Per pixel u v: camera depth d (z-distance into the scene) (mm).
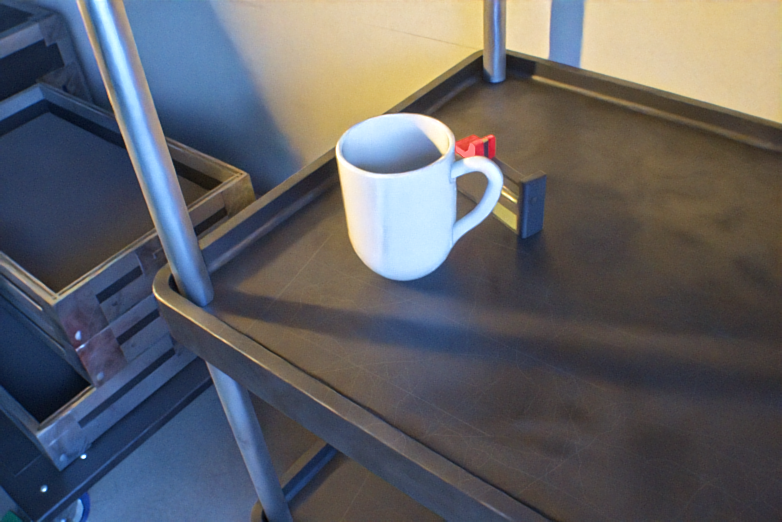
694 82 706
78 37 1490
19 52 1277
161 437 1077
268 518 759
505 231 593
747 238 564
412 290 548
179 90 1345
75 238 948
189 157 999
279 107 1173
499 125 720
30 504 834
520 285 543
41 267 906
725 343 484
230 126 1301
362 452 448
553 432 442
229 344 489
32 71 1311
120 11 407
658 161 654
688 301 517
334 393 450
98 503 994
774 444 420
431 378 482
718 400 449
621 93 730
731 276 533
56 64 1345
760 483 402
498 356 492
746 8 633
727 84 685
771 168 634
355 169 481
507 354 493
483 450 436
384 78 983
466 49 866
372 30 946
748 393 451
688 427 436
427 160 548
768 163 640
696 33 676
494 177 481
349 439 450
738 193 609
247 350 483
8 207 1018
